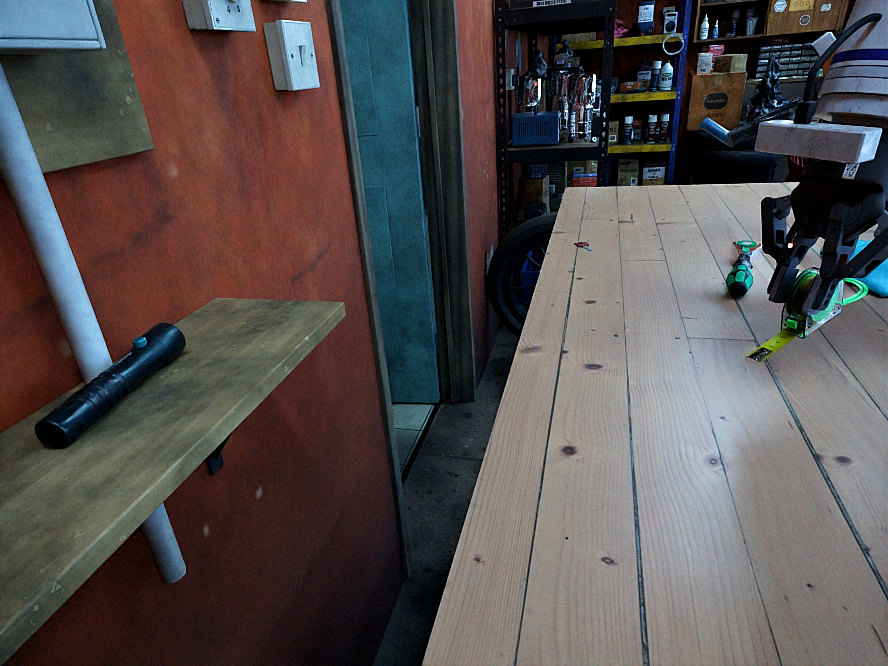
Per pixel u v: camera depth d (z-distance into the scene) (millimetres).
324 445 1007
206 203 676
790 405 609
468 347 2147
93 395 450
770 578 418
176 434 434
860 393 621
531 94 2729
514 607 410
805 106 494
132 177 569
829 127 478
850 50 505
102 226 537
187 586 677
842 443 548
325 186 965
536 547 458
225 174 707
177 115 625
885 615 387
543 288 960
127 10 556
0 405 454
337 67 976
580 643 382
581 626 393
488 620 402
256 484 806
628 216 1327
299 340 570
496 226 2608
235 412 465
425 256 1982
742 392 637
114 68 524
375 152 1851
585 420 610
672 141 4615
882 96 487
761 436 566
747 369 681
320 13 923
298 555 935
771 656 367
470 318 2095
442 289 2069
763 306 835
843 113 512
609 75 2275
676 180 5165
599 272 1009
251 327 608
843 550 437
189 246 651
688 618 394
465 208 1932
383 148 1842
